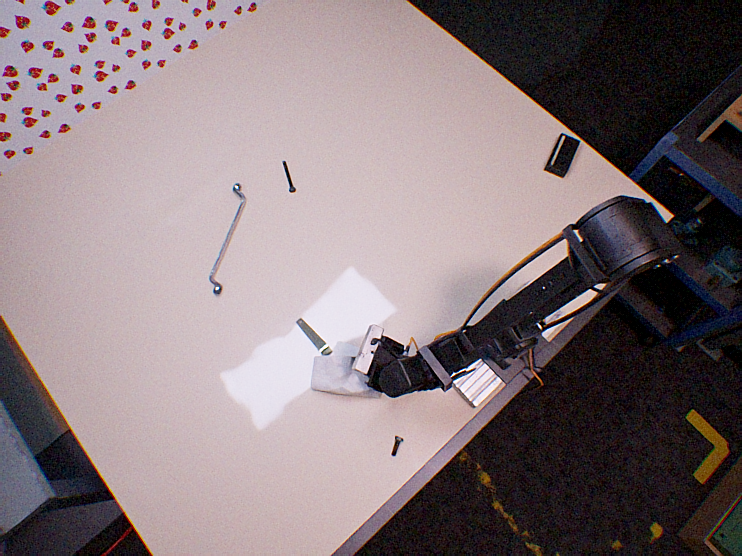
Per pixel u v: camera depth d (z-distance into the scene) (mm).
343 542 976
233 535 982
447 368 850
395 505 1001
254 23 1455
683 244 1444
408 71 1383
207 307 1150
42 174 1283
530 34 2347
